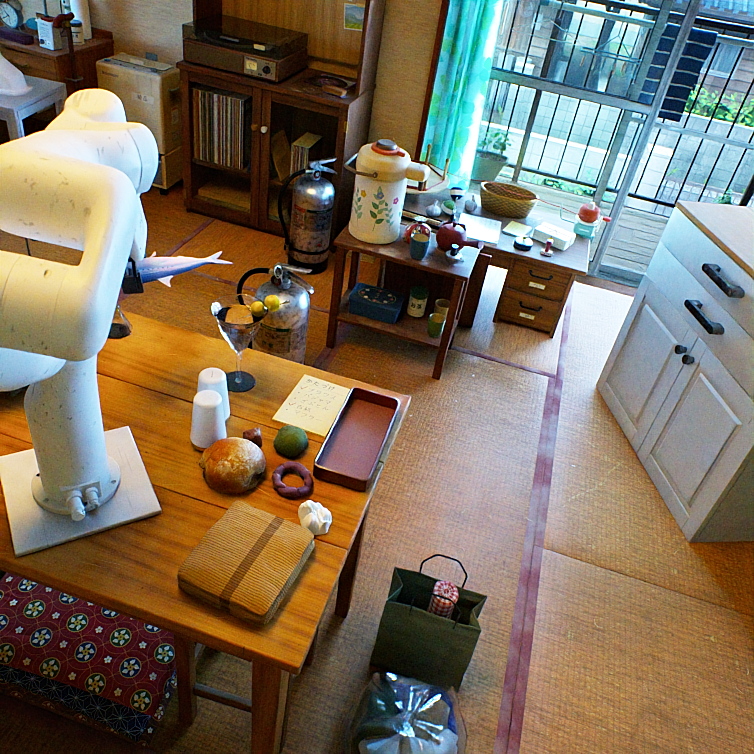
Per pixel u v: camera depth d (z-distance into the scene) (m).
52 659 1.373
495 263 2.799
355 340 2.697
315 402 1.285
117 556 0.968
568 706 1.632
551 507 2.137
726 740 1.628
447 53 2.979
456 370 2.637
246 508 1.022
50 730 1.425
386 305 2.526
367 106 3.068
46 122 3.185
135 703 1.341
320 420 1.247
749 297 1.881
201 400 1.101
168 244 3.071
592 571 1.963
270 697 1.018
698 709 1.677
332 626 1.706
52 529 0.976
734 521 2.064
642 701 1.671
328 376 1.359
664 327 2.265
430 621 1.493
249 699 1.535
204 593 0.921
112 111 0.895
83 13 3.174
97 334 0.601
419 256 2.304
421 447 2.264
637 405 2.399
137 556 0.972
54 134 0.711
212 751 1.438
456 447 2.290
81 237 0.634
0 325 0.573
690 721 1.649
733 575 2.030
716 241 2.022
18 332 0.578
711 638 1.845
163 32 3.259
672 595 1.939
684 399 2.153
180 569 0.926
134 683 1.362
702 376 2.068
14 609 1.437
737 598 1.964
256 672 0.988
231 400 1.261
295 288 2.156
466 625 1.469
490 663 1.690
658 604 1.907
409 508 2.047
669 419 2.225
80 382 0.889
